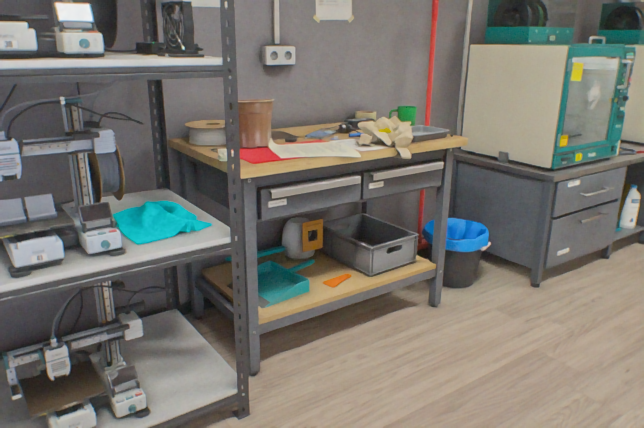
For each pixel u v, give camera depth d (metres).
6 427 1.462
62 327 2.009
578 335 2.162
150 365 1.743
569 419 1.682
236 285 1.532
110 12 1.461
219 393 1.610
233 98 1.380
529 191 2.526
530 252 2.578
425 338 2.127
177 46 1.382
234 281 1.525
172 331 1.946
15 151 1.258
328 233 2.335
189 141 1.978
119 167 1.581
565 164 2.494
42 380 1.513
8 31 1.106
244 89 2.185
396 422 1.660
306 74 2.335
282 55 2.198
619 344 2.102
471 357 2.004
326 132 2.173
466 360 1.985
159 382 1.658
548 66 2.380
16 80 1.097
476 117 2.744
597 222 2.726
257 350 1.854
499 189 2.662
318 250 2.440
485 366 1.949
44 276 1.230
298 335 2.139
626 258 2.936
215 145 1.918
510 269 2.778
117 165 1.578
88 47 1.190
